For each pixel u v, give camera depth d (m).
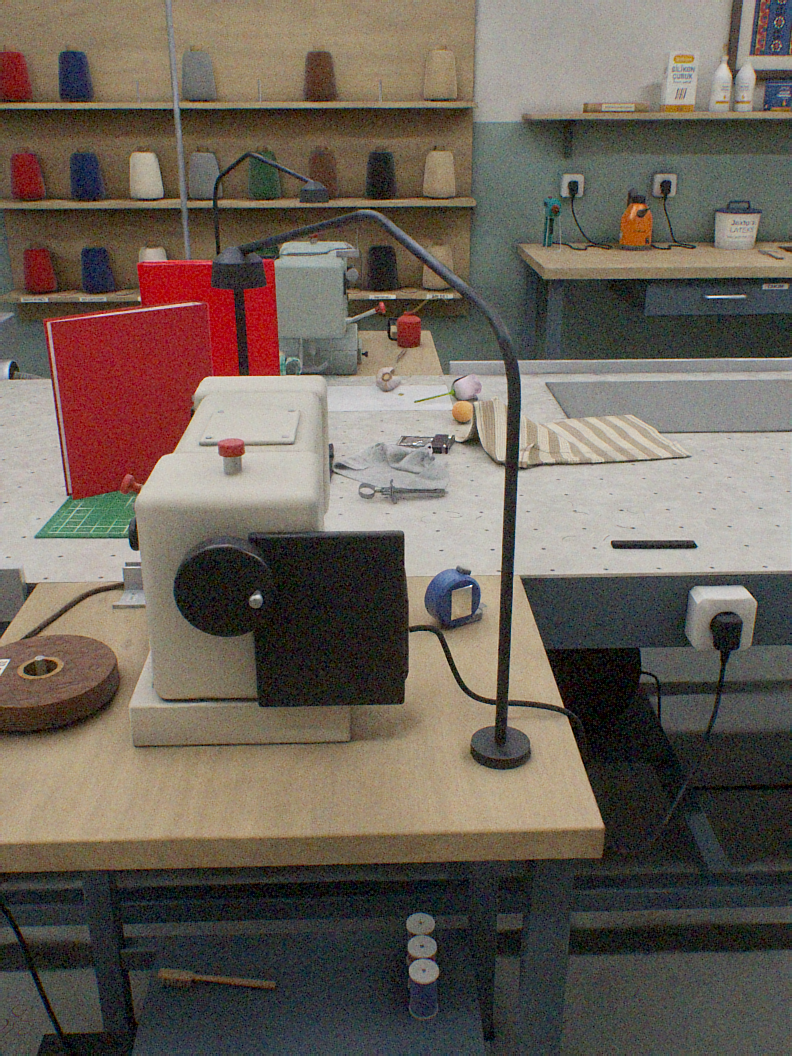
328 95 3.708
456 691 1.136
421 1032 1.422
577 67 3.839
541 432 1.913
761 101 3.905
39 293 3.954
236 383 1.307
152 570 0.964
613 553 1.487
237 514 0.946
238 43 3.754
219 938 1.600
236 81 3.802
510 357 0.881
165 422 1.743
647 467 1.842
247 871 2.032
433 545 1.516
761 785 2.275
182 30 3.732
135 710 1.020
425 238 4.036
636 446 1.947
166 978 1.486
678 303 3.560
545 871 0.962
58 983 1.772
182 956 1.551
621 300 4.171
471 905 1.563
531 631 1.266
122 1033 1.520
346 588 0.966
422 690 1.138
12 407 2.225
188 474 0.994
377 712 1.097
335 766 1.007
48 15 3.700
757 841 2.111
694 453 1.916
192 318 1.716
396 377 2.323
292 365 2.477
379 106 3.682
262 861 0.922
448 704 1.111
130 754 1.027
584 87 3.866
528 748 1.014
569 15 3.772
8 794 0.967
